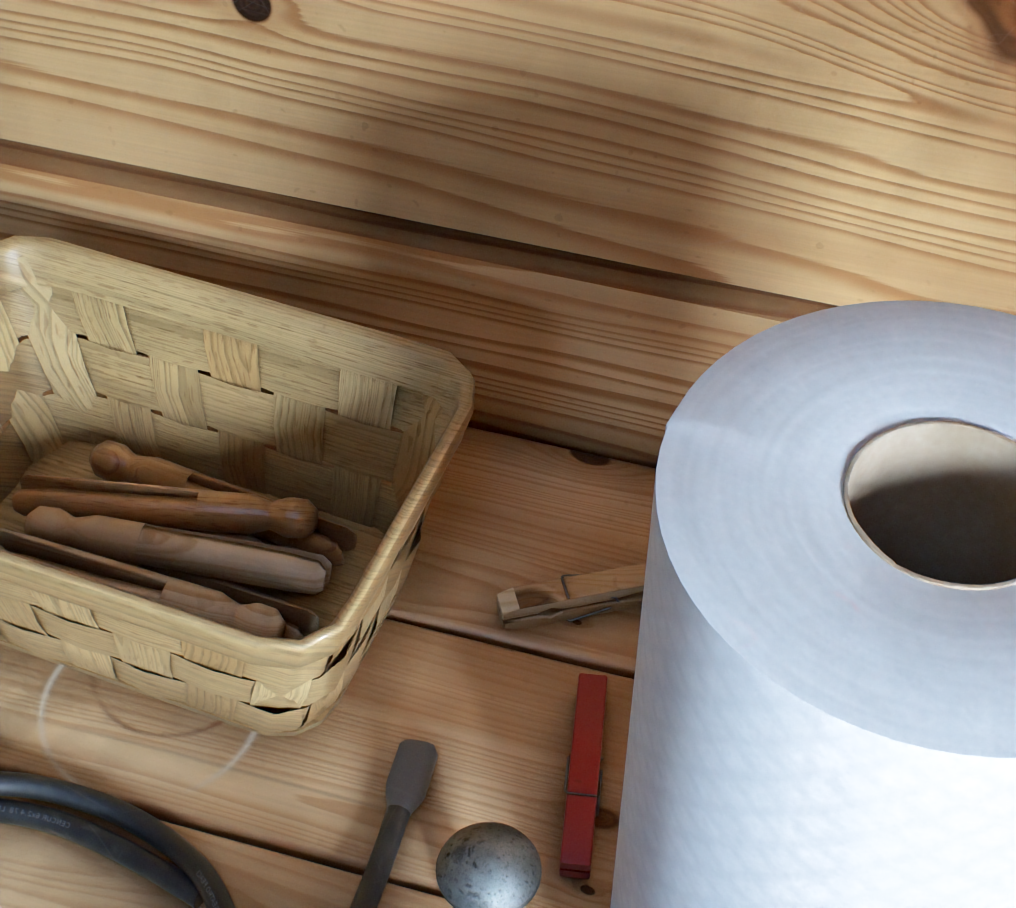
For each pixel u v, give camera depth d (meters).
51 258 0.642
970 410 0.379
